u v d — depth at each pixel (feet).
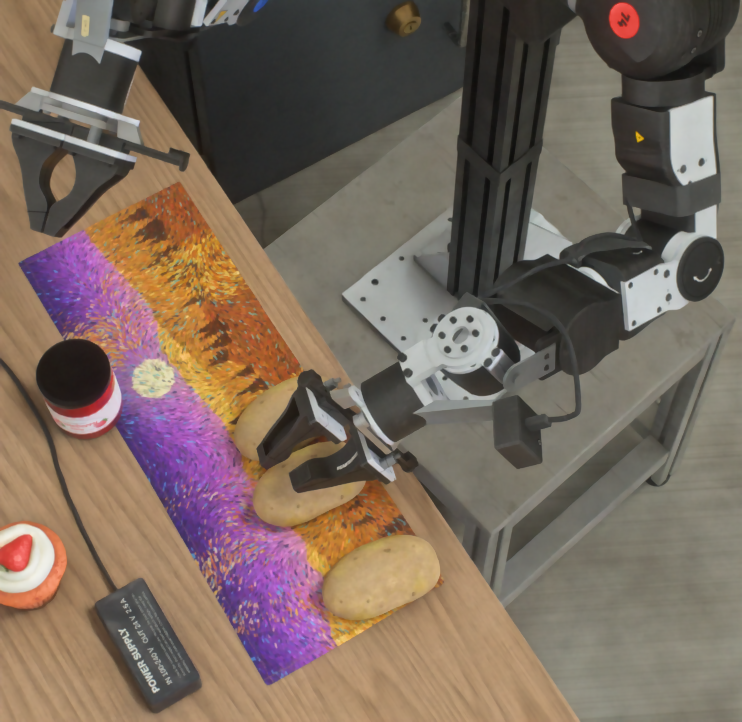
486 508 6.625
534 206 7.211
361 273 7.072
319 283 7.052
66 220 4.406
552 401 6.821
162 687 4.923
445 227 7.129
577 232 7.157
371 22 8.347
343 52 8.419
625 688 7.913
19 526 5.009
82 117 4.348
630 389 6.844
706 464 8.396
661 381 6.859
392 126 9.247
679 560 8.182
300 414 4.698
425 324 6.933
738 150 9.181
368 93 8.836
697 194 4.951
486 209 6.317
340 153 9.173
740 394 8.559
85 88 4.333
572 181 7.264
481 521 6.602
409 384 4.700
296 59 8.250
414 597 5.042
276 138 8.701
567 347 4.547
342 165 9.140
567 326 4.718
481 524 6.599
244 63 8.048
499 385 4.731
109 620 5.009
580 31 9.519
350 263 7.093
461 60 9.074
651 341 6.937
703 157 4.935
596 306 4.754
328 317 6.984
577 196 7.232
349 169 9.129
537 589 8.119
